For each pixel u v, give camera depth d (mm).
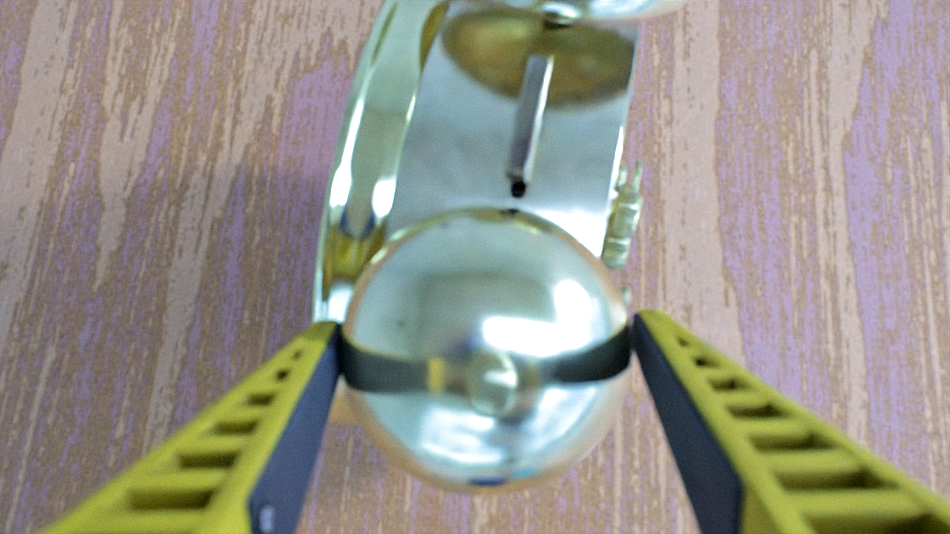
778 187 273
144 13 299
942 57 283
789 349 259
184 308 270
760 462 89
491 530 248
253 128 286
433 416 126
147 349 267
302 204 278
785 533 76
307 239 275
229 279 272
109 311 271
